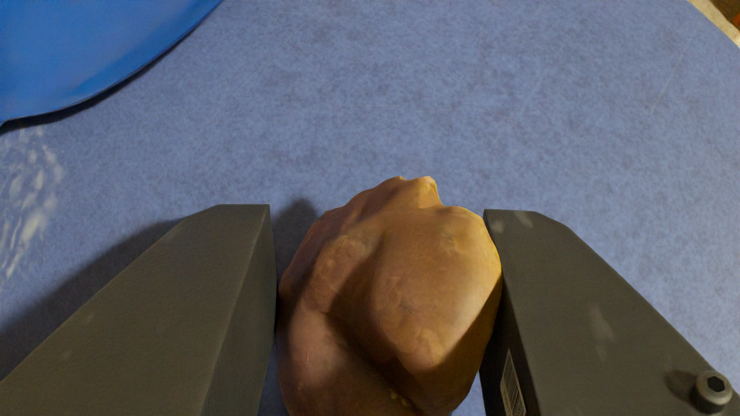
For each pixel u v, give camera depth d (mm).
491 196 125
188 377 61
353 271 91
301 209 130
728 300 113
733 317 112
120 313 71
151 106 141
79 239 135
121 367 62
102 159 140
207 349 66
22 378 58
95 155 140
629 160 123
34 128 146
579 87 129
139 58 133
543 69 131
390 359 82
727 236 116
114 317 70
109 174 138
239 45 142
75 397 57
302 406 96
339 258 93
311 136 134
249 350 82
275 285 105
